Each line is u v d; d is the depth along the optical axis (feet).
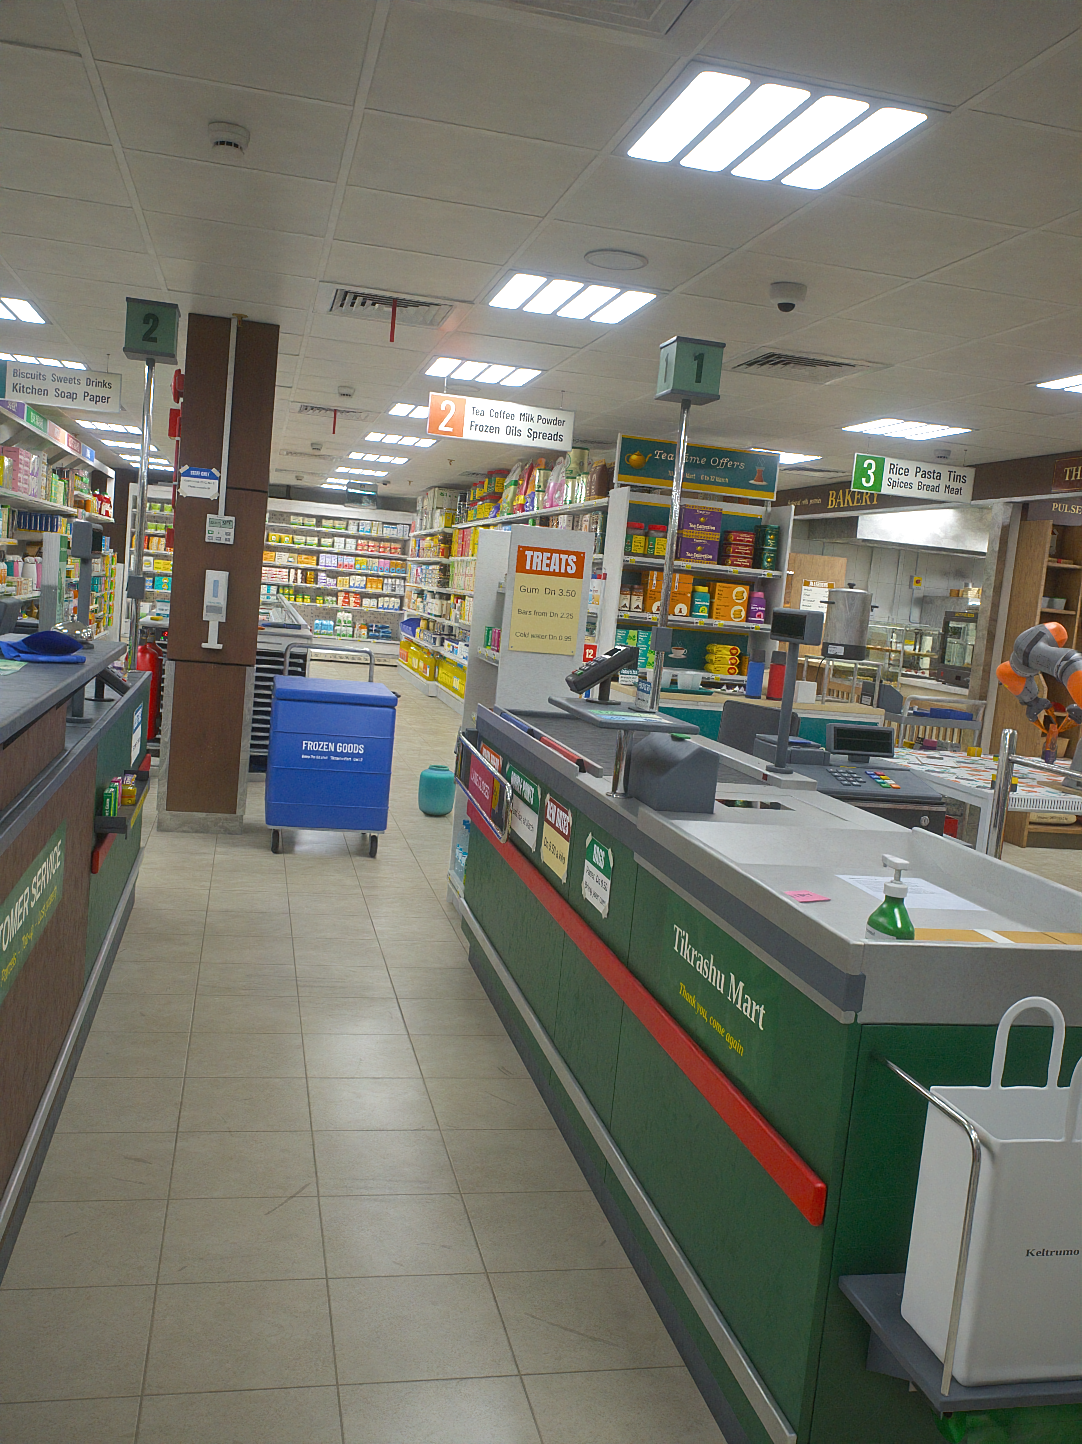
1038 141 8.785
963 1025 5.279
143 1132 9.000
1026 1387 4.609
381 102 9.229
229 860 17.346
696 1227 6.603
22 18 8.372
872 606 19.790
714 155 9.589
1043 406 18.986
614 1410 6.426
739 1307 6.006
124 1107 9.373
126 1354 6.503
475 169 10.525
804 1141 5.465
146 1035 10.805
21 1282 7.045
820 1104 5.344
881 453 26.002
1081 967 5.359
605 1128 8.214
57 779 7.529
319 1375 6.482
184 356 21.917
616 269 13.217
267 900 15.481
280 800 17.780
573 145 9.735
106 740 10.236
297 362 21.445
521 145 9.846
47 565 7.981
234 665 18.711
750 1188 5.977
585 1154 8.966
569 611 13.907
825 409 21.112
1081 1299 4.642
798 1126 5.531
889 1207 5.295
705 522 23.556
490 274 14.063
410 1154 9.053
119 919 12.113
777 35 7.547
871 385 18.549
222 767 18.800
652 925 7.620
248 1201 8.172
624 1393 6.571
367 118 9.575
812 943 5.437
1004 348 15.302
